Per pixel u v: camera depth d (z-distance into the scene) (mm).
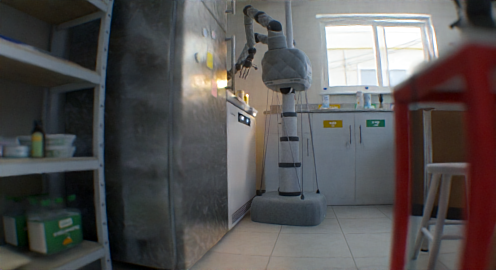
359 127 2395
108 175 1099
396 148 639
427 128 1180
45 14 978
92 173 1119
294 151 2029
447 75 377
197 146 1170
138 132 1067
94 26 1131
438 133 1736
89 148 1123
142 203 1063
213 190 1358
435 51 2691
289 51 1919
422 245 1184
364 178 2400
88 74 935
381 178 2367
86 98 1131
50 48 1077
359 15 2888
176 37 1037
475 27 451
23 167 664
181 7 1035
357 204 2411
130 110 1077
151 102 1055
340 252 1294
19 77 885
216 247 1430
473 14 460
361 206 2379
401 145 620
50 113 1102
